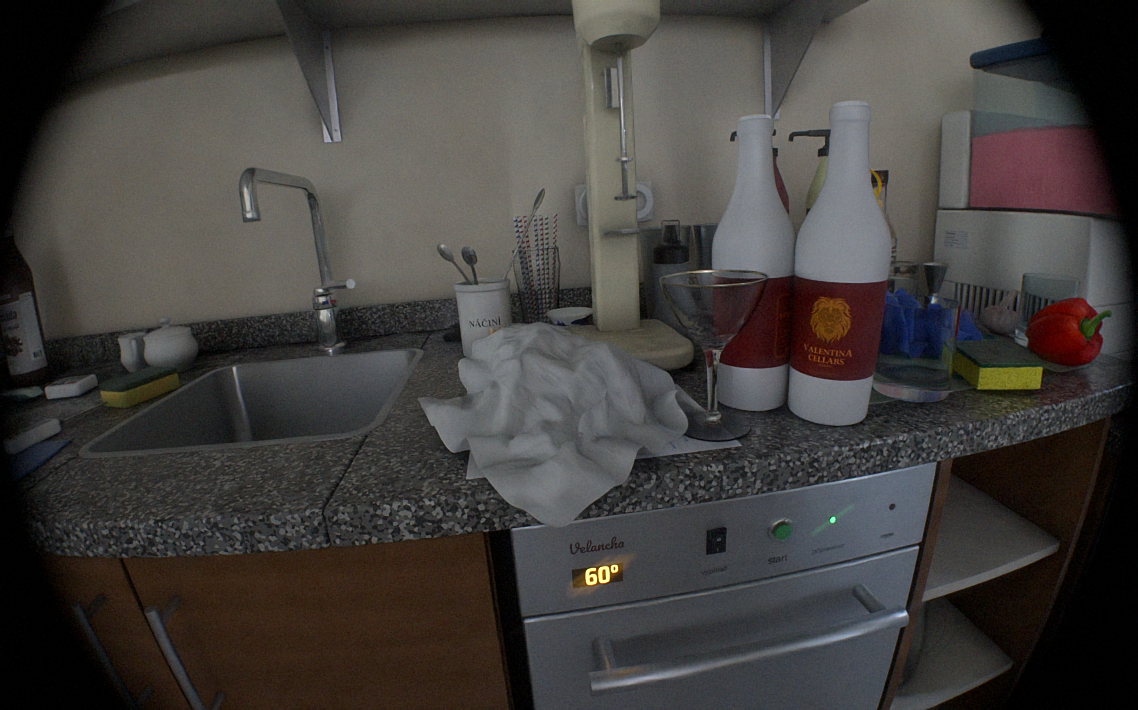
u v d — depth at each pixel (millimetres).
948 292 982
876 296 409
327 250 878
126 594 416
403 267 957
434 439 482
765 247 449
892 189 1041
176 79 820
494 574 479
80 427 557
